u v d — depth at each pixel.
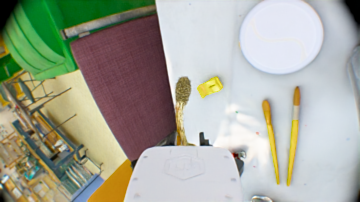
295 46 0.199
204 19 0.254
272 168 0.346
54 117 4.055
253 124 0.313
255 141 0.332
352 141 0.228
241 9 0.220
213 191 0.124
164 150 0.186
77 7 0.450
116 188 1.304
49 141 3.959
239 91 0.290
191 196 0.120
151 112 0.479
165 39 0.309
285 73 0.224
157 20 0.433
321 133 0.251
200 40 0.276
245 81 0.275
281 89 0.251
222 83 0.299
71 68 0.469
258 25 0.209
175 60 0.323
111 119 0.408
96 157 3.862
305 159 0.293
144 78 0.441
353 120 0.213
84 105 2.539
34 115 5.754
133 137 0.461
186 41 0.290
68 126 3.738
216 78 0.287
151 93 0.467
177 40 0.298
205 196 0.119
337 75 0.199
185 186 0.129
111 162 3.426
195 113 0.375
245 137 0.340
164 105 0.508
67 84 2.467
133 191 0.129
